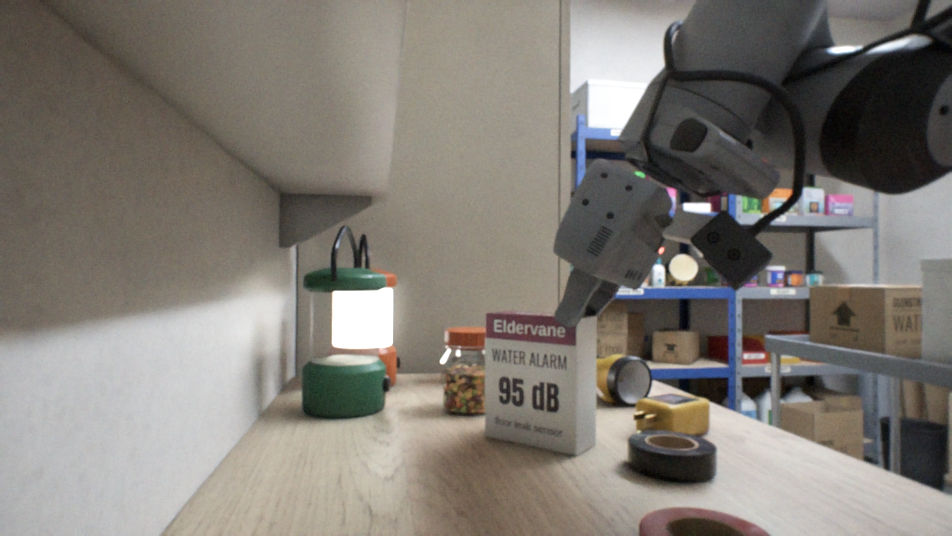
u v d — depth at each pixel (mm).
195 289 367
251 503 349
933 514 339
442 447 464
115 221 255
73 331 221
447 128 851
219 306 423
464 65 856
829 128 386
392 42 230
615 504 351
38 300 198
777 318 3581
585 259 363
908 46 361
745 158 358
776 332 3404
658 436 436
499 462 428
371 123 355
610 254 363
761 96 407
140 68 261
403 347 838
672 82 407
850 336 1600
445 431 511
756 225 397
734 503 354
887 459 2725
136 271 278
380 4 198
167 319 319
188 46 235
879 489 379
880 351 1507
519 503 352
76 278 223
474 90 858
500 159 864
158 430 307
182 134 341
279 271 677
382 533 310
